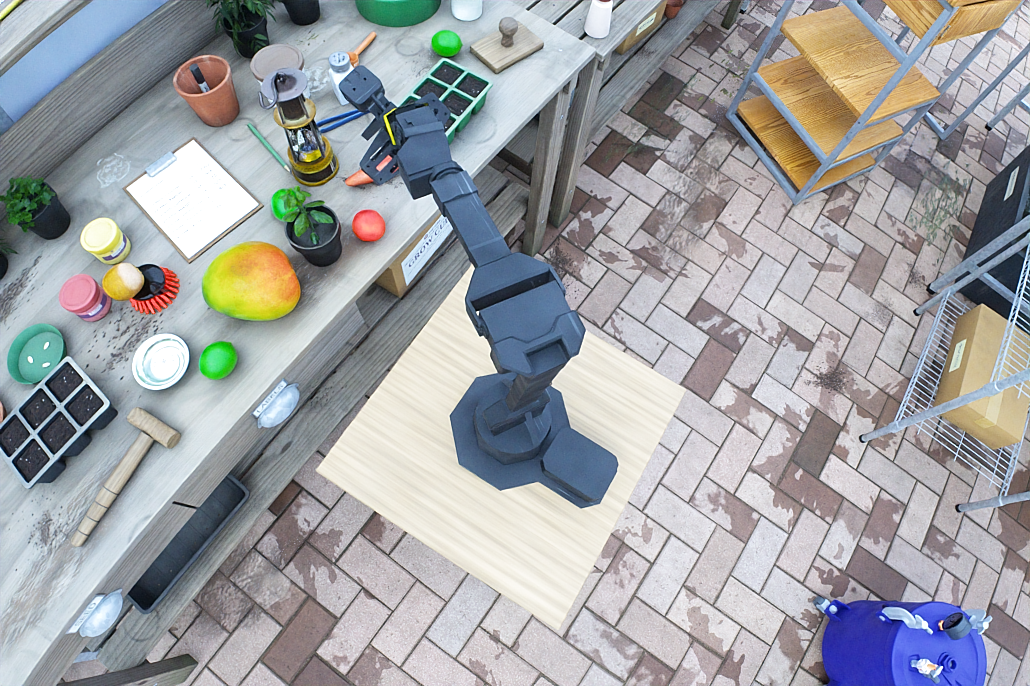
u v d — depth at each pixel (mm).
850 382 1976
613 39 1329
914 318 2103
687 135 2290
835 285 2113
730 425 1874
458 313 1053
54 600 753
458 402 994
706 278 2059
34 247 942
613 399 1026
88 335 899
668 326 1975
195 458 852
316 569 1588
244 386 900
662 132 2282
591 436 998
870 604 1545
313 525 1628
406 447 958
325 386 1511
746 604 1677
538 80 1190
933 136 2476
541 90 1181
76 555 780
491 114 1144
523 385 639
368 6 1169
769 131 2261
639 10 1379
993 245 1820
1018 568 1798
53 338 887
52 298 913
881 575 1746
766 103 2317
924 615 1335
